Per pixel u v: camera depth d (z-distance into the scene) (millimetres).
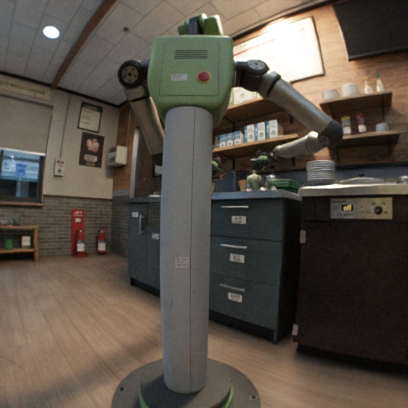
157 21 1820
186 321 571
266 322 1082
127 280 2143
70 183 3104
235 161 2028
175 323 571
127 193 3329
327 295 851
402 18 974
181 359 564
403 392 525
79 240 3042
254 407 576
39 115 2627
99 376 725
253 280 1153
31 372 629
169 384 575
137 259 1882
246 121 1966
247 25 1877
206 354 615
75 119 3114
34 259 2510
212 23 715
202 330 595
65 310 1282
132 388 644
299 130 1641
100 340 1007
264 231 1130
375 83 1242
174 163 594
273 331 1100
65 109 2965
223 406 540
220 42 618
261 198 1206
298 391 677
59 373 679
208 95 607
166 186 604
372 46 1152
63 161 2945
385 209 723
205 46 615
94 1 1442
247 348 1032
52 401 521
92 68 2509
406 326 619
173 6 1632
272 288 1078
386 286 697
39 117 2630
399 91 1134
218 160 1171
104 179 3573
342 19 1270
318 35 1499
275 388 712
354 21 1211
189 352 568
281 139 1458
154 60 612
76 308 1346
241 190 1264
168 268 587
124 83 700
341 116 1424
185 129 593
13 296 1300
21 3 1220
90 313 1308
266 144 1582
